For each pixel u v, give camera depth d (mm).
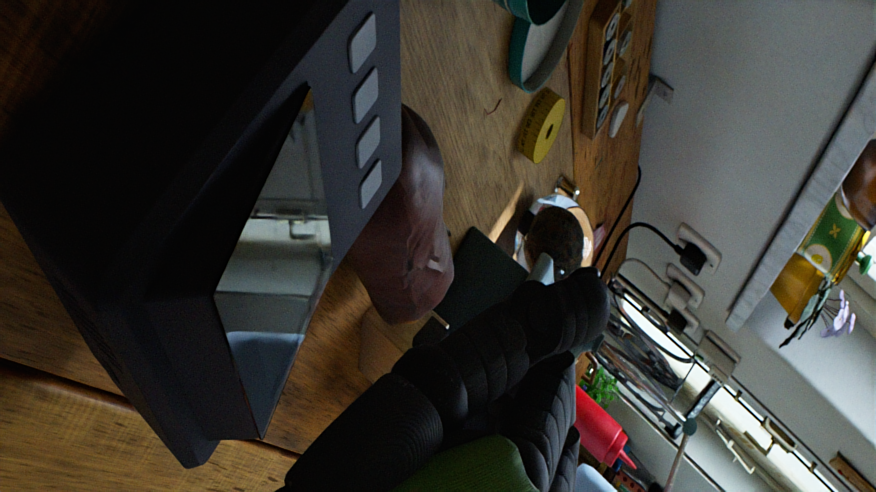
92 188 189
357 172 260
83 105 200
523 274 546
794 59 592
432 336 473
